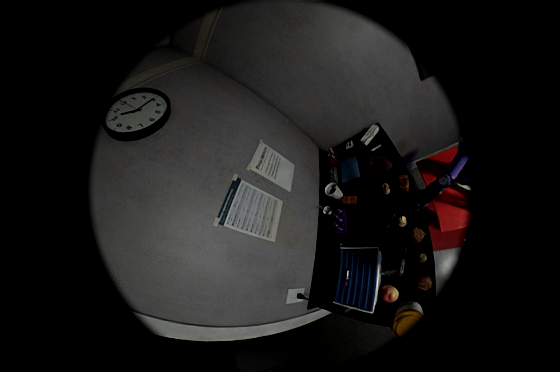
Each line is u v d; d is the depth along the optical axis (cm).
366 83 54.8
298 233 62.2
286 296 44.8
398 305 23.8
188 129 41.3
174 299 21.1
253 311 34.0
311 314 47.0
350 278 40.2
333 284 53.0
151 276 19.8
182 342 80.7
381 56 36.0
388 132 78.7
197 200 37.5
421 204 28.1
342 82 60.2
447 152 28.8
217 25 33.9
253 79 70.1
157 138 31.9
